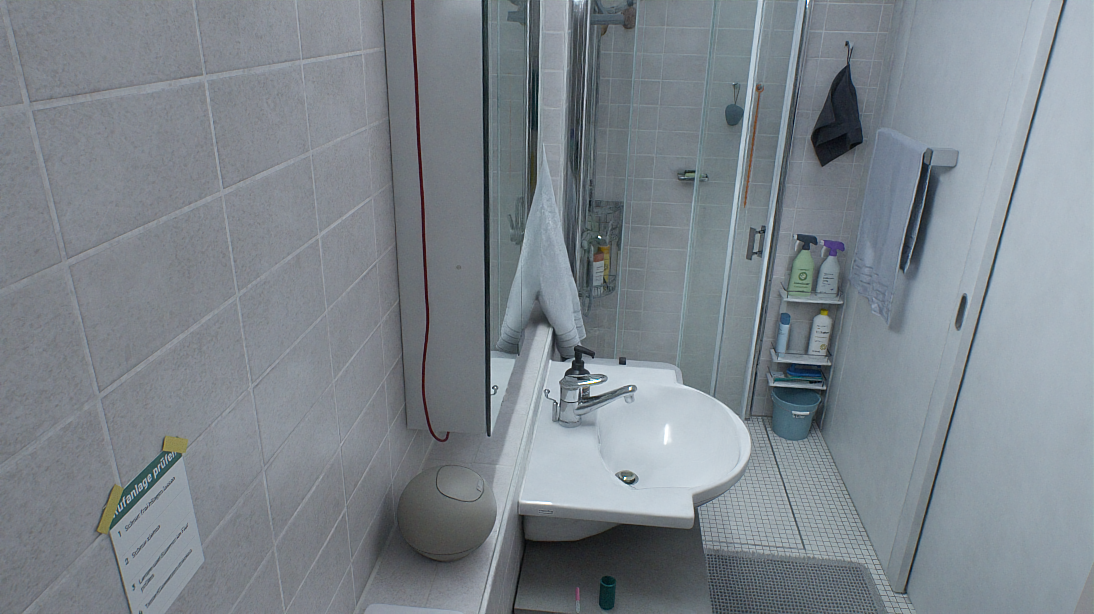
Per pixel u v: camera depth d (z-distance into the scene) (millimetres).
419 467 1451
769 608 2340
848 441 2961
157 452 591
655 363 2348
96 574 527
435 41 1073
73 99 479
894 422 2505
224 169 665
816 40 2829
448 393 1297
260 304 749
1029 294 1813
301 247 841
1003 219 1933
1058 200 1718
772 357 3257
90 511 517
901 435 2439
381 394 1173
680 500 1488
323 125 880
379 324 1143
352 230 998
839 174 3010
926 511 2309
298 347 848
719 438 1808
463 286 1216
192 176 616
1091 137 1612
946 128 2243
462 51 1074
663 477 1793
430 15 1060
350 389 1029
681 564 1617
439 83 1095
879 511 2590
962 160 2126
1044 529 1694
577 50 2112
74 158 481
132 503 561
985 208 1976
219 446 686
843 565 2531
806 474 3038
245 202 706
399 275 1220
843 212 3066
